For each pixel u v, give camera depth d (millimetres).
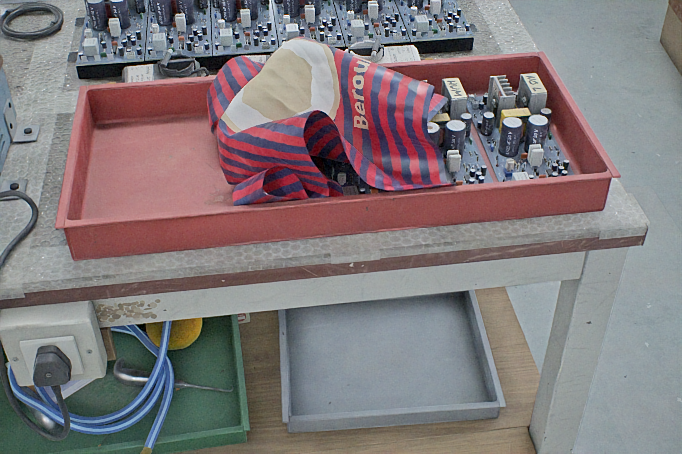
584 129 920
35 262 846
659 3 2903
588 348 1000
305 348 1267
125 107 1008
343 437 1154
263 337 1289
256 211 832
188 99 1013
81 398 1200
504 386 1217
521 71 1050
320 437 1154
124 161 959
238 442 1146
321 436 1155
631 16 2835
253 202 826
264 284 867
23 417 894
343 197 835
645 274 1919
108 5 1152
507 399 1200
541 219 891
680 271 1926
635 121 2374
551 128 1002
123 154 969
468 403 1190
